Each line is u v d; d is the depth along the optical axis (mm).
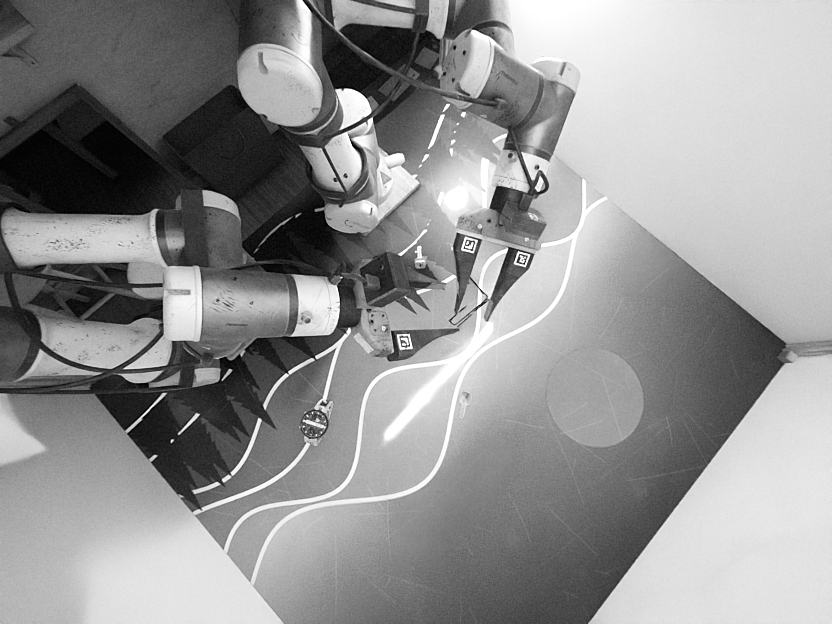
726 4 397
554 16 545
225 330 272
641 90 532
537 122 371
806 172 458
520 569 604
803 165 455
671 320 691
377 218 549
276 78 290
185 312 248
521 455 640
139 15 1035
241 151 1429
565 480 632
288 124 342
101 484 529
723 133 495
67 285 1461
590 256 717
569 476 634
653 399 661
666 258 716
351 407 656
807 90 401
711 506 571
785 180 482
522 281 705
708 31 426
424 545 611
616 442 646
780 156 466
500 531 615
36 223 301
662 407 658
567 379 668
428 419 652
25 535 409
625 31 490
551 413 655
